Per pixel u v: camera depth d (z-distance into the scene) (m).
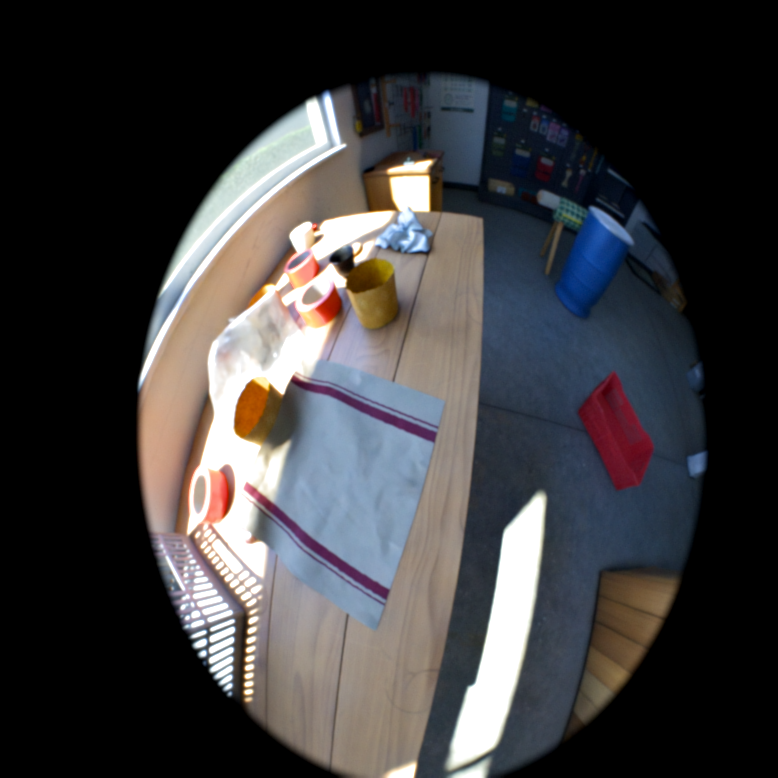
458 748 0.581
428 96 1.222
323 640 0.223
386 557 0.262
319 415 0.328
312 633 0.226
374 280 0.381
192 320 0.290
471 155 1.851
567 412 1.154
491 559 0.941
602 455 1.033
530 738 0.547
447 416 0.320
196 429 0.358
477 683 0.730
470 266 0.435
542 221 2.032
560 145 1.261
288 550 0.257
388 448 0.308
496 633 0.817
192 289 0.254
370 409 0.328
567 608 0.806
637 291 1.651
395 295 0.359
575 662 0.683
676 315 1.591
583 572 0.856
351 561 0.261
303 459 0.309
